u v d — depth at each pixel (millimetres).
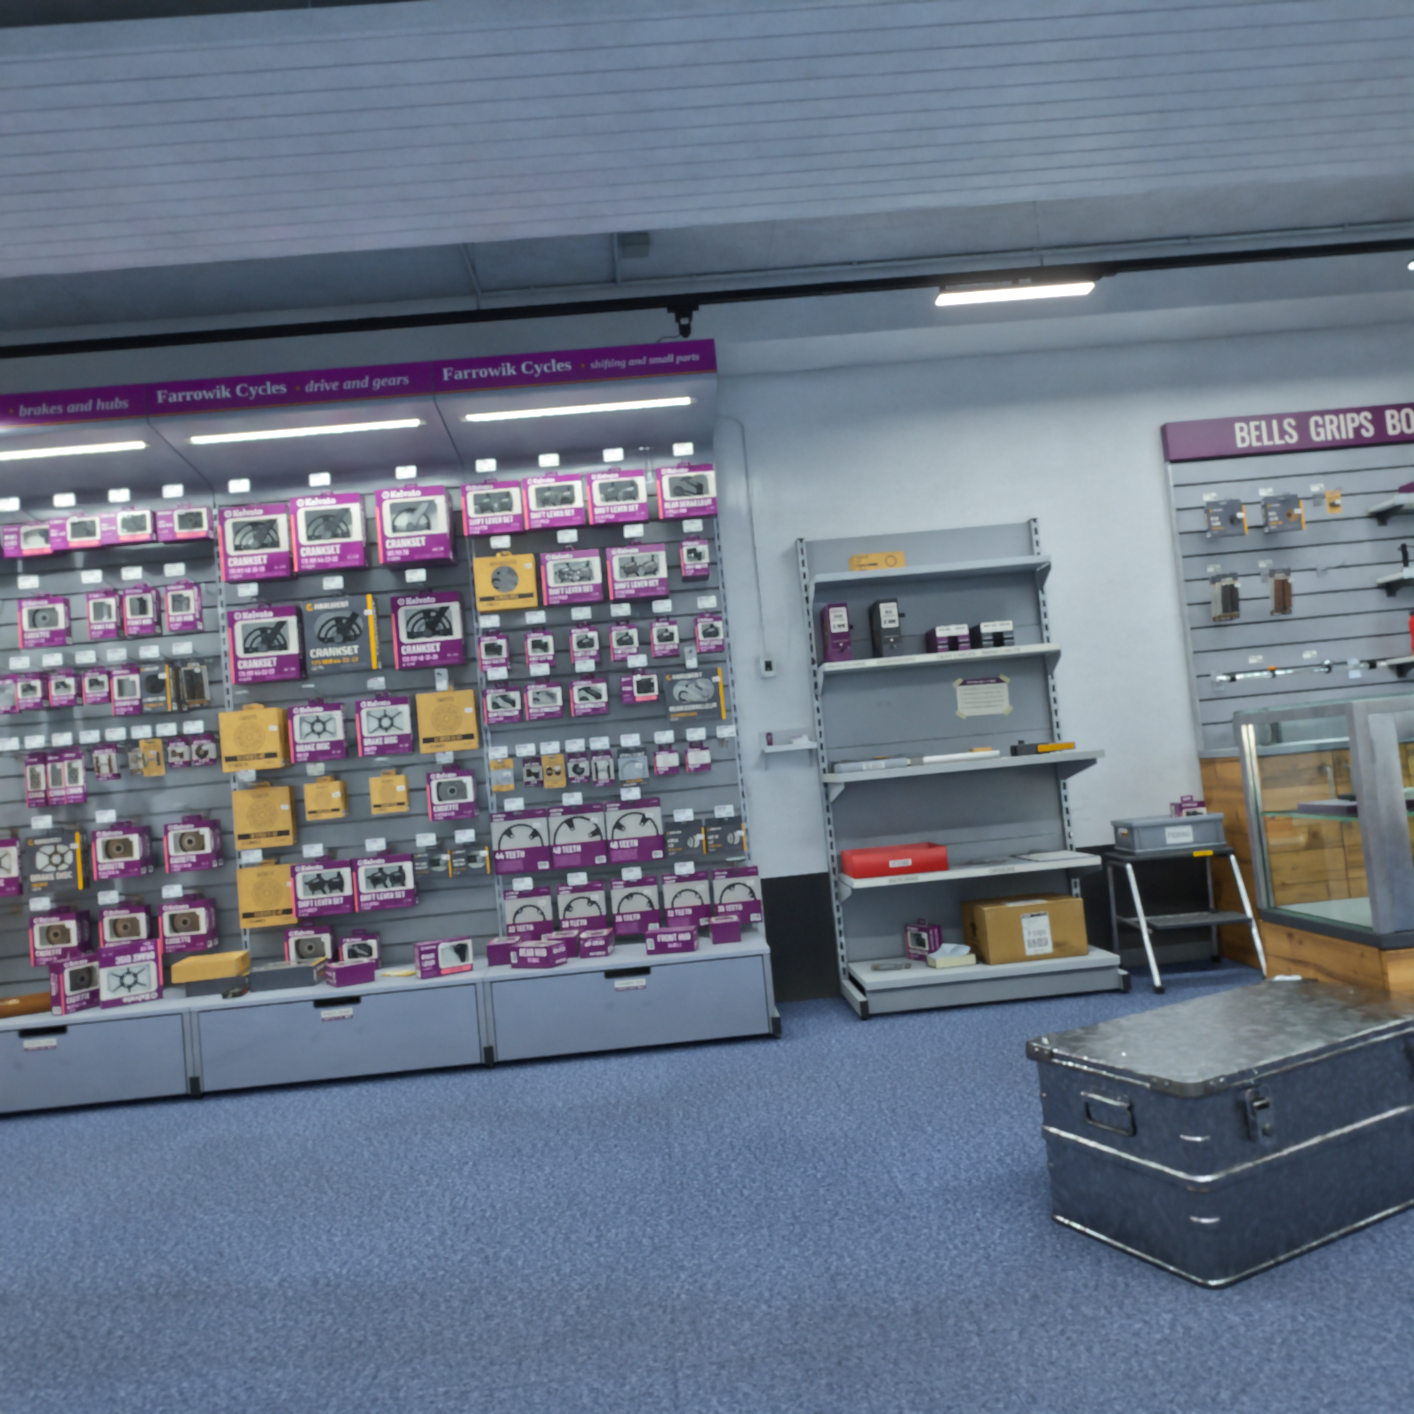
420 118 2704
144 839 4175
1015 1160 2502
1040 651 4312
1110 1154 2015
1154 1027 2218
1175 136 3110
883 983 3976
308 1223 2525
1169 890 4500
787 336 4218
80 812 4299
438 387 3886
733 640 4496
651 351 3920
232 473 4286
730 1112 3054
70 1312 2173
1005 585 4515
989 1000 4012
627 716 4394
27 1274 2383
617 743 4386
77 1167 3114
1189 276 4287
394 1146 3033
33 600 4177
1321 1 2584
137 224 3059
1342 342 4658
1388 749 2401
